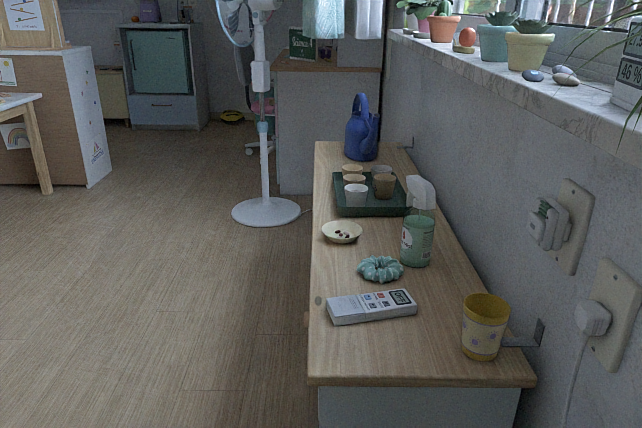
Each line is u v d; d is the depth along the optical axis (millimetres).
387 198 1301
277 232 2381
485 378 696
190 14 4050
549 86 618
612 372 562
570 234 652
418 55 1703
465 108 1152
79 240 2282
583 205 620
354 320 804
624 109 487
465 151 1149
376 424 761
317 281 928
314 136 2698
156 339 1622
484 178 1016
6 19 2586
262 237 2329
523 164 824
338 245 1066
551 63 802
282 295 1872
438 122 1410
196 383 1438
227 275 2004
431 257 1020
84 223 2455
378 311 809
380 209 1193
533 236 665
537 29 727
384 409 747
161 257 2139
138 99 4070
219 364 1514
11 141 2776
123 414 1328
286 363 1521
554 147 716
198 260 2117
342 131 2685
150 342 1608
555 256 692
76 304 1804
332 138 2702
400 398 738
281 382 1445
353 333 784
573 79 613
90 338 1624
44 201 2716
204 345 1596
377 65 2539
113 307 1788
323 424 761
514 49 741
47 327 1676
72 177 2866
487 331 695
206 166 3316
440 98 1390
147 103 4083
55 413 1329
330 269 970
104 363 1513
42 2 2551
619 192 561
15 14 2576
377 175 1319
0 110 2304
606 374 582
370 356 733
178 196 2805
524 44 726
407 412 750
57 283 1935
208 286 1926
